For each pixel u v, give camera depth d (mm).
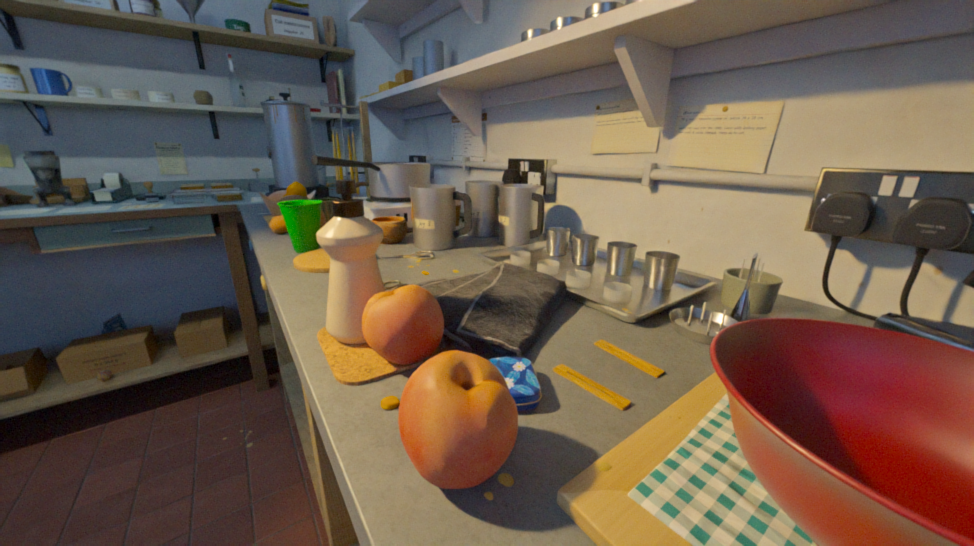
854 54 453
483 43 1034
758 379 238
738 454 240
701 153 612
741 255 593
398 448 260
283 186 1324
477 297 418
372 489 228
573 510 207
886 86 436
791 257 540
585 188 827
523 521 209
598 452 258
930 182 395
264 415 1551
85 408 1582
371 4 1188
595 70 730
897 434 220
